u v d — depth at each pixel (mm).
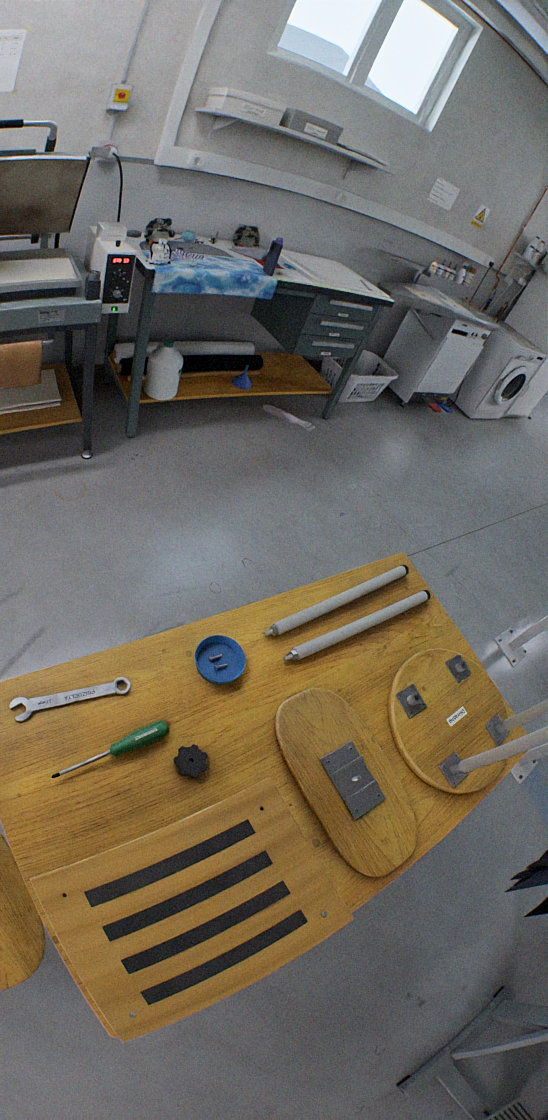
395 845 609
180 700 678
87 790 544
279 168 1686
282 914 447
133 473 1940
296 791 642
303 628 840
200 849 475
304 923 445
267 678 752
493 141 1831
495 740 787
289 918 445
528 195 2328
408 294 2265
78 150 1207
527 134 1804
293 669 779
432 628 946
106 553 1643
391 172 1687
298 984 911
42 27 630
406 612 950
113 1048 634
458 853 1313
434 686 829
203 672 718
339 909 468
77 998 712
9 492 1652
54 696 604
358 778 638
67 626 1413
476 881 1252
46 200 1136
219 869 466
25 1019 608
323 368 2888
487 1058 754
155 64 991
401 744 730
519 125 1728
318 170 1767
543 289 3103
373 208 2047
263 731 690
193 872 454
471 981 984
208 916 423
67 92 949
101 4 638
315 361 3066
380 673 831
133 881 423
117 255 1269
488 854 1332
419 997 929
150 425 2180
